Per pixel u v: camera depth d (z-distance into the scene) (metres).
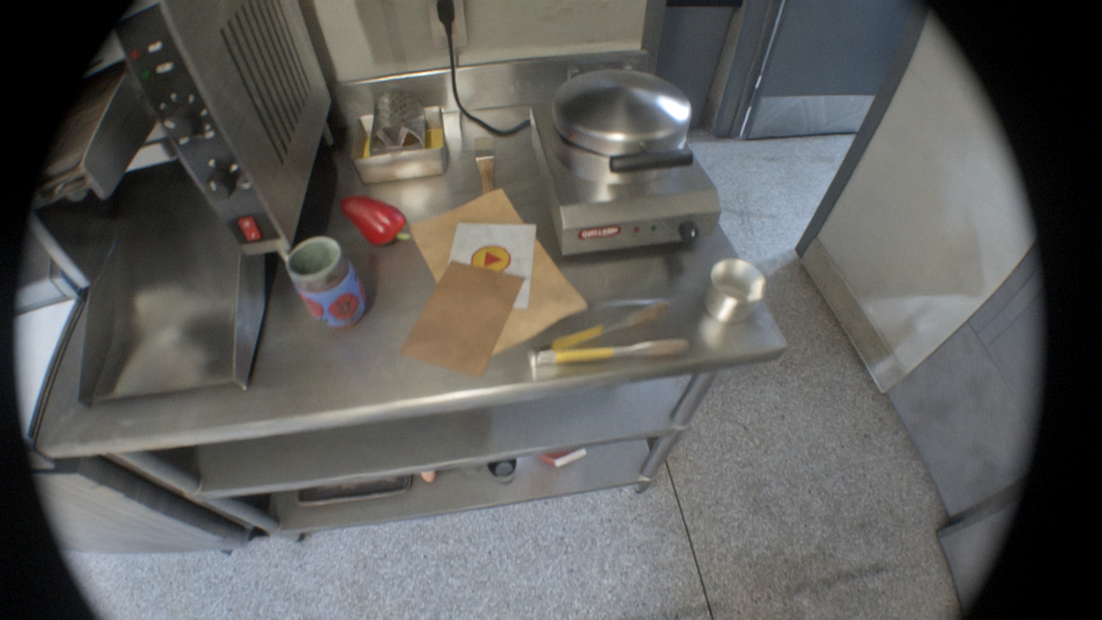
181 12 0.392
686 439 1.511
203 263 0.684
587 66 0.785
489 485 1.274
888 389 1.558
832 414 1.539
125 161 0.408
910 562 1.236
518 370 0.624
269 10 0.614
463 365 0.629
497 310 0.681
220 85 0.476
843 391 1.589
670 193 0.694
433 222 0.802
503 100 1.015
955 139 1.124
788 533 1.321
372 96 0.959
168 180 0.703
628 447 1.326
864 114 2.454
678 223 0.707
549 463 1.296
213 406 0.604
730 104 2.357
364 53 0.920
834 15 1.940
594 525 1.363
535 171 0.881
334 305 0.608
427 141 0.932
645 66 0.992
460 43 0.900
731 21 2.163
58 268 0.691
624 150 0.659
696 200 0.695
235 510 1.032
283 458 0.948
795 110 2.377
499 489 1.267
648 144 0.653
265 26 0.600
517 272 0.725
